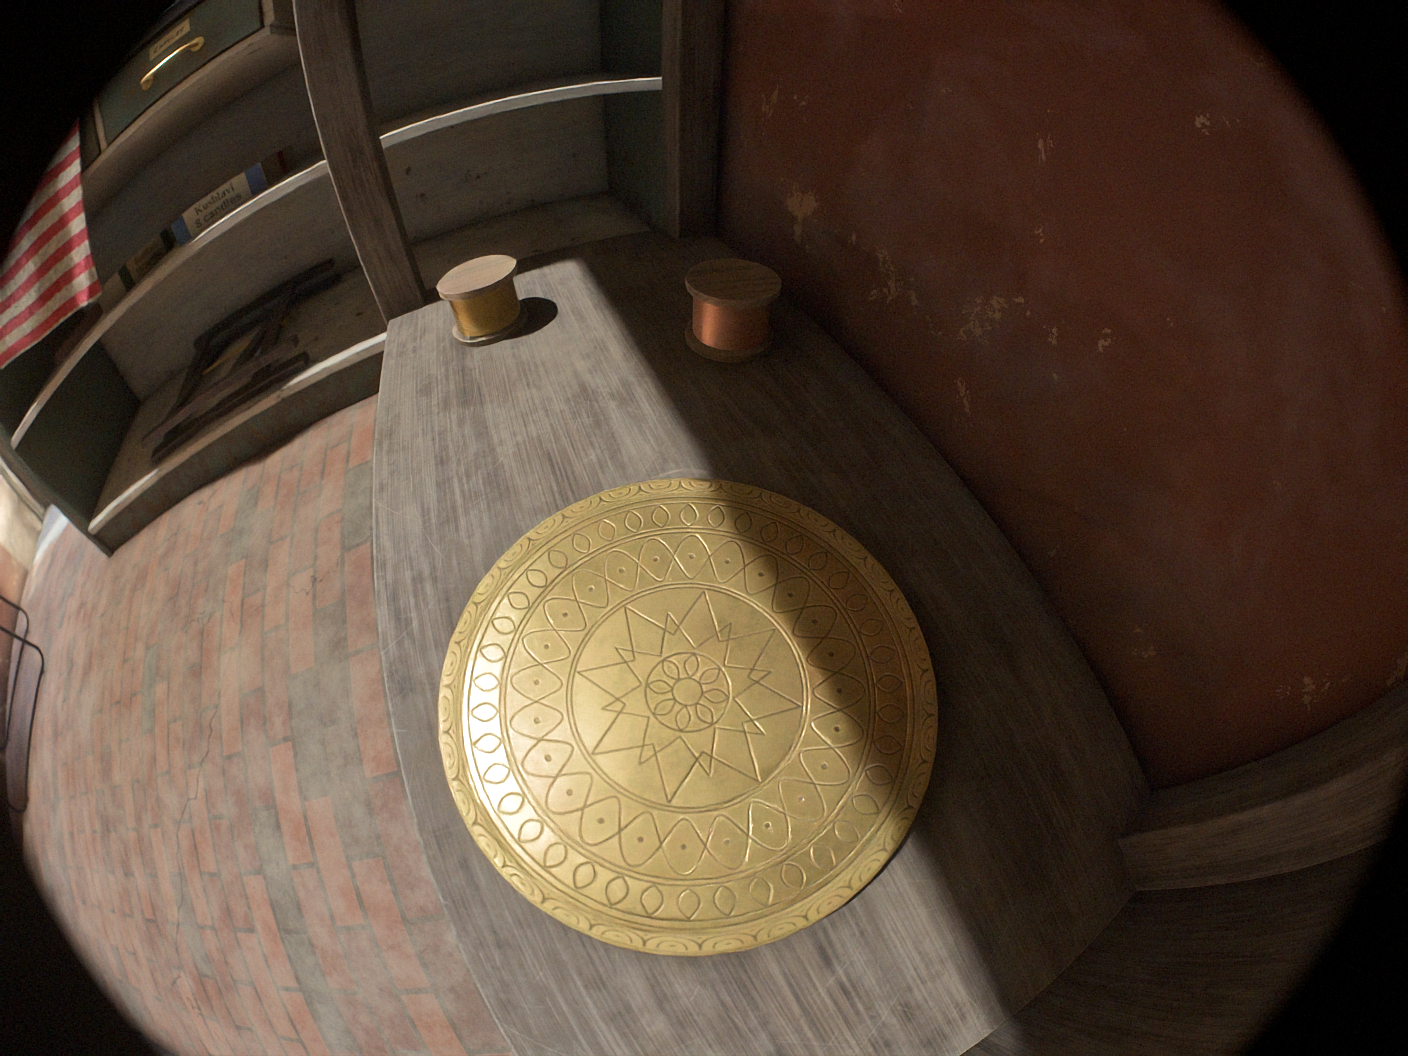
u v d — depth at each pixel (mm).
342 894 306
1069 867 204
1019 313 267
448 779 223
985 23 142
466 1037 241
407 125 395
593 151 849
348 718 413
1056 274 224
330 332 649
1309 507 100
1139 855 185
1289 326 85
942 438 397
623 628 281
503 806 221
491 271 422
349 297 719
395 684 269
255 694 408
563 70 649
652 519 322
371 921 297
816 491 361
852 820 223
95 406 424
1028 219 221
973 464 371
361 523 549
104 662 365
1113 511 248
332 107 247
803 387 426
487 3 441
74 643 357
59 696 280
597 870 206
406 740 250
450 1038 237
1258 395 120
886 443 392
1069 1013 140
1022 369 286
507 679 260
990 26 141
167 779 310
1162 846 166
